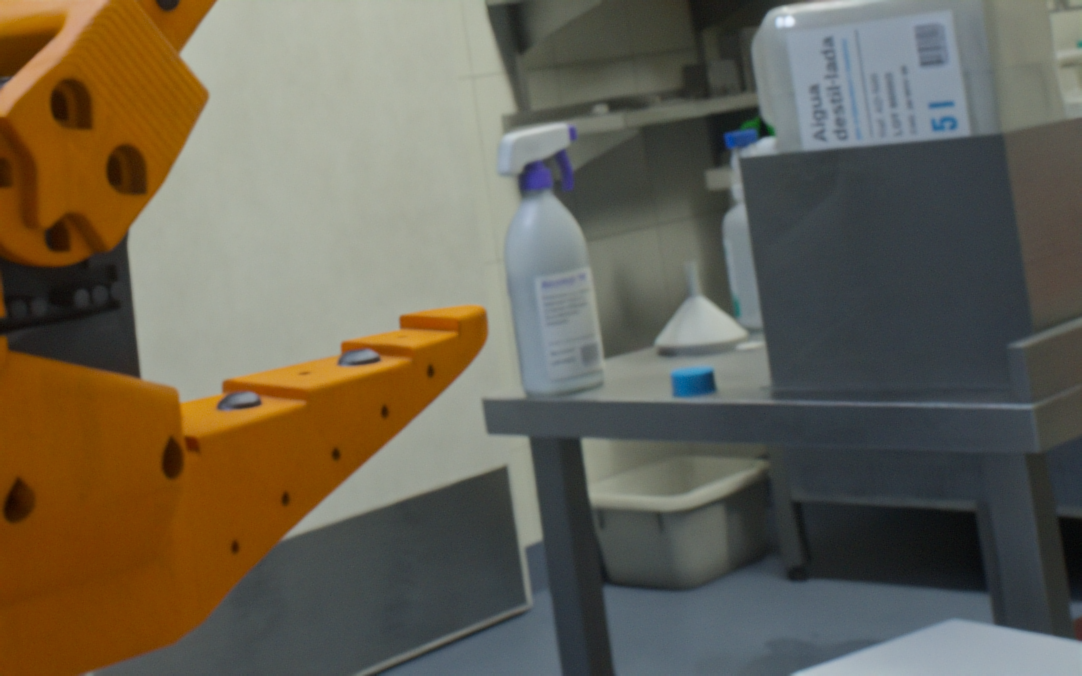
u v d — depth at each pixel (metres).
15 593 0.213
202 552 0.234
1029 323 1.745
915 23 1.819
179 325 3.683
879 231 1.844
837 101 1.881
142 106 0.221
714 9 4.930
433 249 4.160
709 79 4.983
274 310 3.843
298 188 3.928
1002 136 1.753
